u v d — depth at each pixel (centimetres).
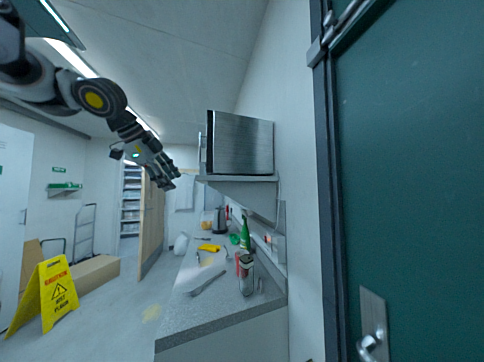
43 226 186.5
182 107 164.7
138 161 35.0
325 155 35.0
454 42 18.3
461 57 17.8
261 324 46.9
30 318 131.4
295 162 47.8
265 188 58.5
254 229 76.6
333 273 32.5
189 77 120.0
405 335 22.5
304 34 43.8
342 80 33.7
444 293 18.9
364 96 28.9
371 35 27.7
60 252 208.2
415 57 21.8
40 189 182.8
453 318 18.2
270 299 49.2
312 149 39.9
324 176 35.3
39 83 22.2
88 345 112.7
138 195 375.9
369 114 27.9
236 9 74.5
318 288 37.2
